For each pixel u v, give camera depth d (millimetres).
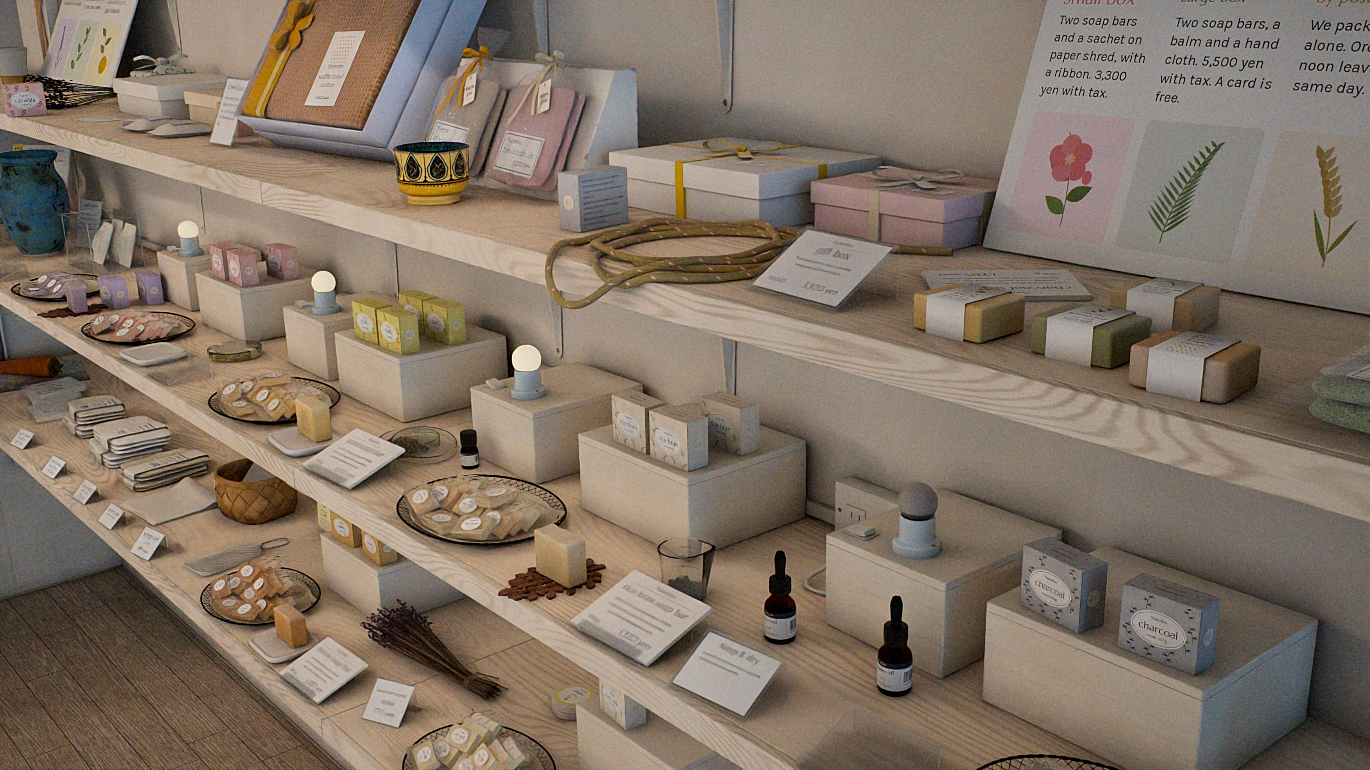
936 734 1254
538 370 1899
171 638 3866
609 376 1991
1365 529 1197
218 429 2161
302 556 2657
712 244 1370
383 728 2054
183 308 2881
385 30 1917
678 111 1789
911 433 1588
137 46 3268
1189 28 1190
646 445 1669
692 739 1814
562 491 1845
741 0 1656
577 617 1468
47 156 3356
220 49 2894
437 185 1602
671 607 1439
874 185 1380
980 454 1514
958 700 1310
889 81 1503
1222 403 861
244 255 2577
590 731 1892
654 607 1447
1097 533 1415
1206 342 889
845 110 1562
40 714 3488
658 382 1947
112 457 3134
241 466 2916
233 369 2438
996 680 1289
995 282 1165
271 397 2195
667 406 1657
